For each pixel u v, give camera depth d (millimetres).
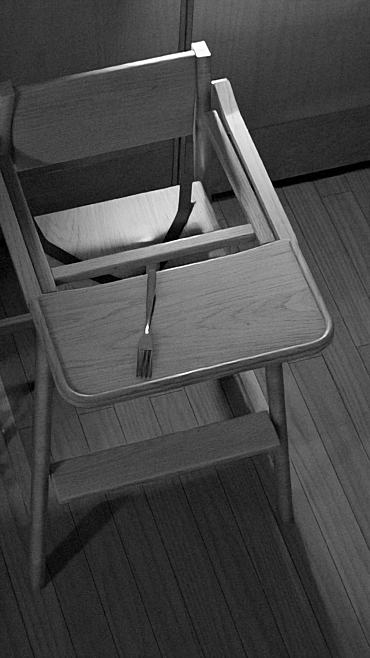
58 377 2589
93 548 3312
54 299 2687
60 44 3309
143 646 3192
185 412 3509
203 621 3228
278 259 2754
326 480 3426
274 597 3265
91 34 3314
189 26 3377
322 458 3457
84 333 2650
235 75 3536
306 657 3192
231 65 3508
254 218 2820
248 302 2699
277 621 3234
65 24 3271
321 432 3494
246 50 3487
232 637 3210
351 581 3292
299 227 3815
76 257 3013
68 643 3188
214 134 2928
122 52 3380
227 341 2653
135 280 2716
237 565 3303
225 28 3418
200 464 3062
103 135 2939
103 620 3220
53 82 2806
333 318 3668
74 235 3049
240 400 3532
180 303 2693
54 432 3467
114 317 2671
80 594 3251
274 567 3304
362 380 3575
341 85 3665
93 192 3681
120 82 2850
